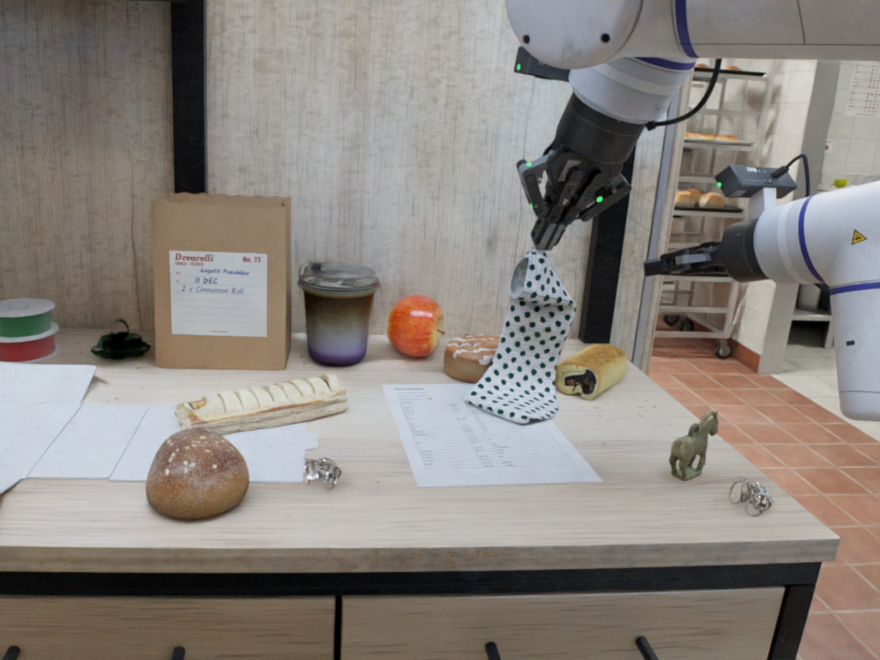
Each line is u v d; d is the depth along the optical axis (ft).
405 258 3.305
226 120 3.071
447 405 2.609
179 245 2.709
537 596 1.878
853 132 14.826
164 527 1.777
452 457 2.217
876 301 2.326
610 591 1.906
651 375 11.775
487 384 2.633
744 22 1.418
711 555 1.842
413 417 2.492
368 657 1.885
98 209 3.125
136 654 1.822
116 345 2.846
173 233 2.695
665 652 1.969
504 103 3.153
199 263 2.727
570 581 1.872
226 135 3.088
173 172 3.110
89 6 2.898
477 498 1.993
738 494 2.075
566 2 1.511
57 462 2.047
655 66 1.956
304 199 3.192
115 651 1.814
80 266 3.185
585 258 3.380
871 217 2.338
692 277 12.321
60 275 3.188
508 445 2.316
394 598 1.842
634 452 2.315
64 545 1.678
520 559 1.793
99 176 3.087
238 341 2.820
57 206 3.105
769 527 1.907
